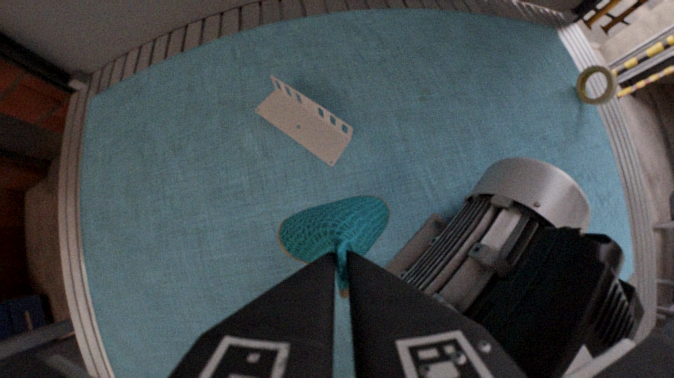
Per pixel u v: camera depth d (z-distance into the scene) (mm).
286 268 307
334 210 158
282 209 320
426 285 201
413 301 63
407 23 389
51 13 167
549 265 107
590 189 356
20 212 877
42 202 962
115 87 341
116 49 333
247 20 376
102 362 245
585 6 392
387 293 70
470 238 202
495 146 354
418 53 376
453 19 402
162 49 360
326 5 391
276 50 363
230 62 356
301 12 384
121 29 296
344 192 328
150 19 314
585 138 378
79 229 289
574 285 84
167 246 300
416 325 50
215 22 374
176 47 362
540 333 82
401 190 332
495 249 181
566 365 65
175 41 364
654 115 1501
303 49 365
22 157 753
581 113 390
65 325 484
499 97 372
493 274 165
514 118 367
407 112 353
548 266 108
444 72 372
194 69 352
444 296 177
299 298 67
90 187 303
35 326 640
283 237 178
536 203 172
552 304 87
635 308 70
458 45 388
